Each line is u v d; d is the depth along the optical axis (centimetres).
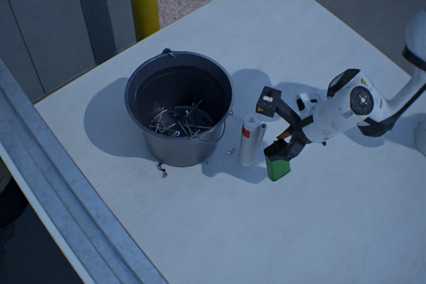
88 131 160.3
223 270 136.6
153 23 210.0
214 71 148.0
